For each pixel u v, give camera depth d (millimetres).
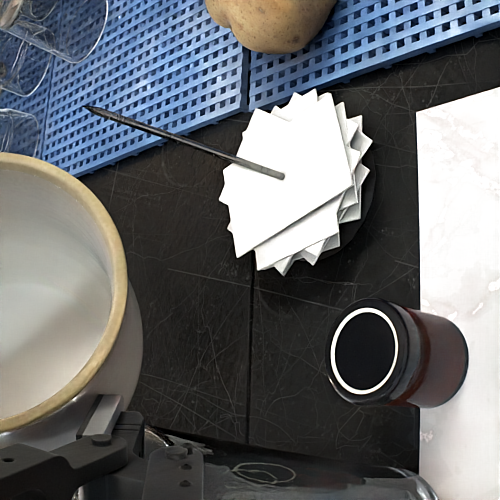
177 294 547
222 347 506
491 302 376
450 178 406
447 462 375
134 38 637
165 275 560
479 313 380
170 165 580
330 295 452
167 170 581
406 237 423
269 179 458
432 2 438
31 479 164
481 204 390
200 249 538
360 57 462
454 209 401
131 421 224
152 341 556
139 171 606
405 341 342
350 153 421
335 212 422
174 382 532
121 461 190
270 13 439
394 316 348
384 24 448
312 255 434
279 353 471
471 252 389
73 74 697
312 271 465
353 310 365
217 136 549
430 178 415
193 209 552
